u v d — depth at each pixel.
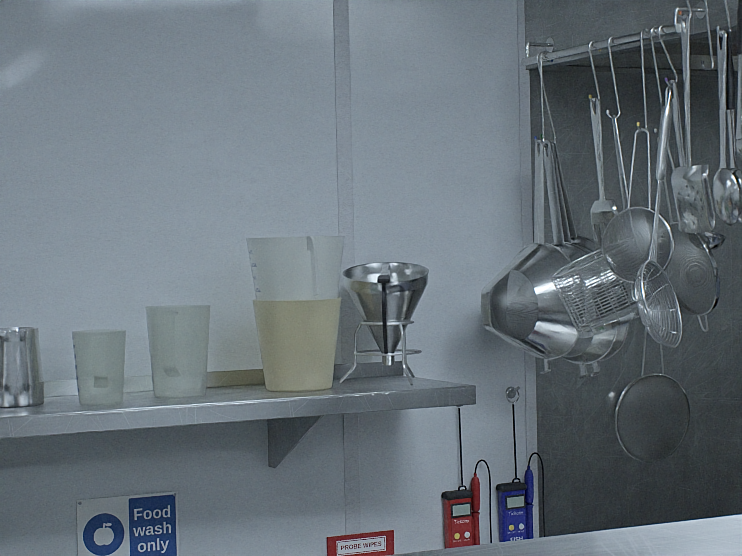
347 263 3.246
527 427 3.426
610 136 3.515
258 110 3.164
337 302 2.993
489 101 3.387
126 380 3.047
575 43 3.239
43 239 2.982
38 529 2.983
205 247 3.119
